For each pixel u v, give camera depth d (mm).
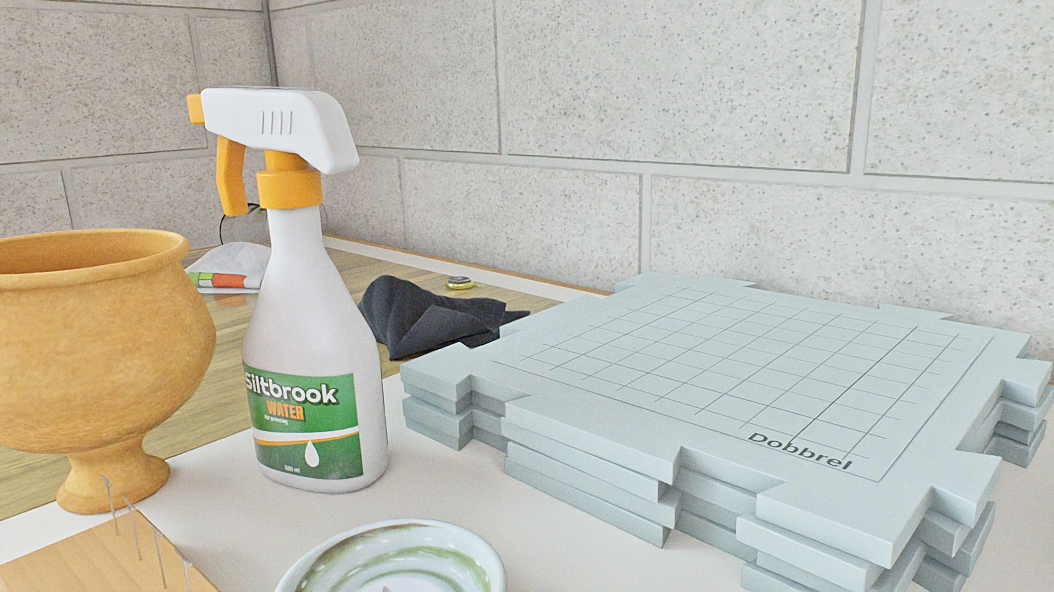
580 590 328
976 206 538
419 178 983
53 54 961
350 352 392
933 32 532
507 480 420
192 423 507
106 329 353
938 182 553
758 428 369
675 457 345
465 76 878
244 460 454
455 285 814
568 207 810
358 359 395
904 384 416
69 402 346
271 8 1147
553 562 347
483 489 412
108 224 1040
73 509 401
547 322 545
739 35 632
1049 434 454
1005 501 385
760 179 650
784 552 304
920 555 316
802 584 309
